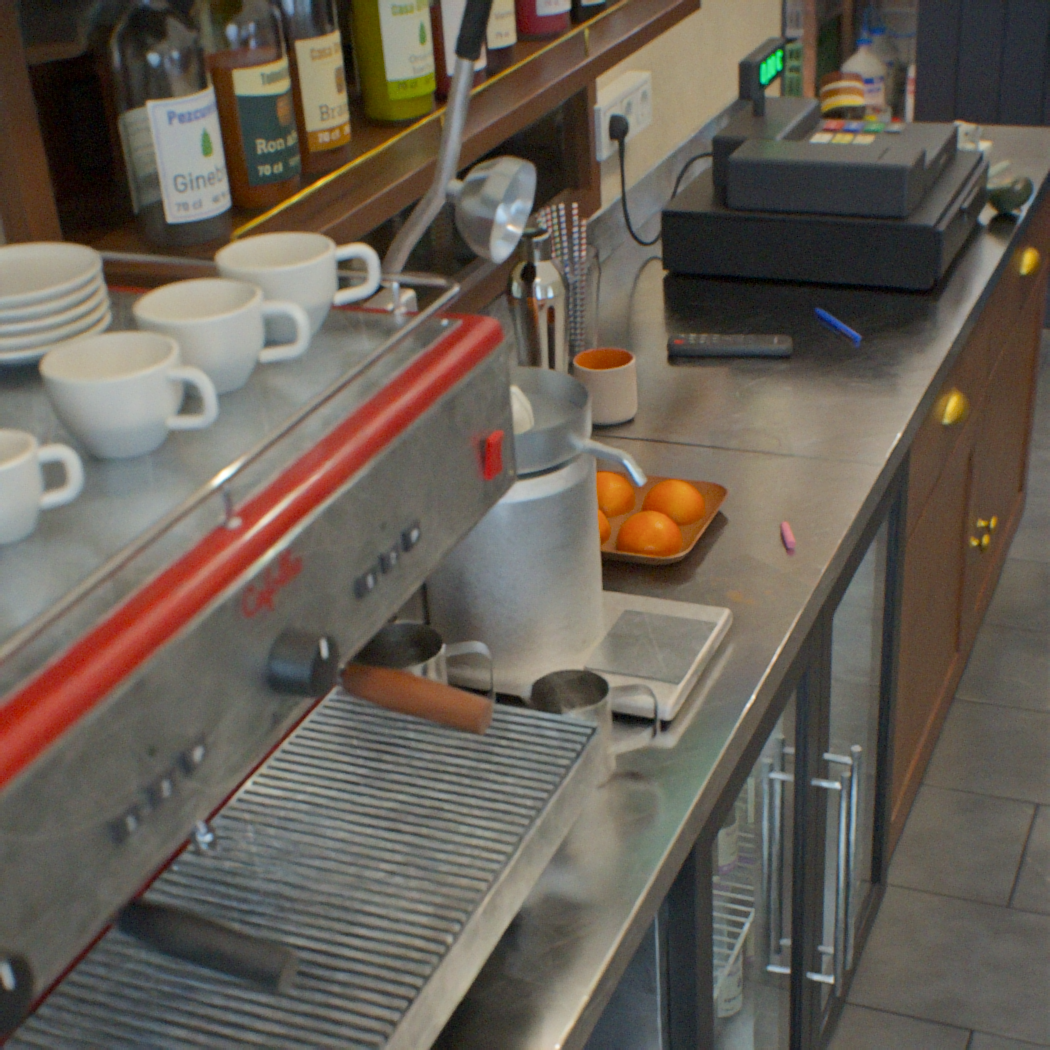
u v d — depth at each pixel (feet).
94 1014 3.895
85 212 5.297
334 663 3.502
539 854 4.449
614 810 5.110
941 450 8.617
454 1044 4.318
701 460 7.132
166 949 3.302
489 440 4.232
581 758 4.646
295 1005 3.868
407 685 3.995
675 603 5.961
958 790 10.187
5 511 3.274
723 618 5.860
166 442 3.709
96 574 2.988
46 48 5.021
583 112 8.714
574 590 5.590
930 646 9.439
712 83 10.780
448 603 5.619
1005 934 9.078
